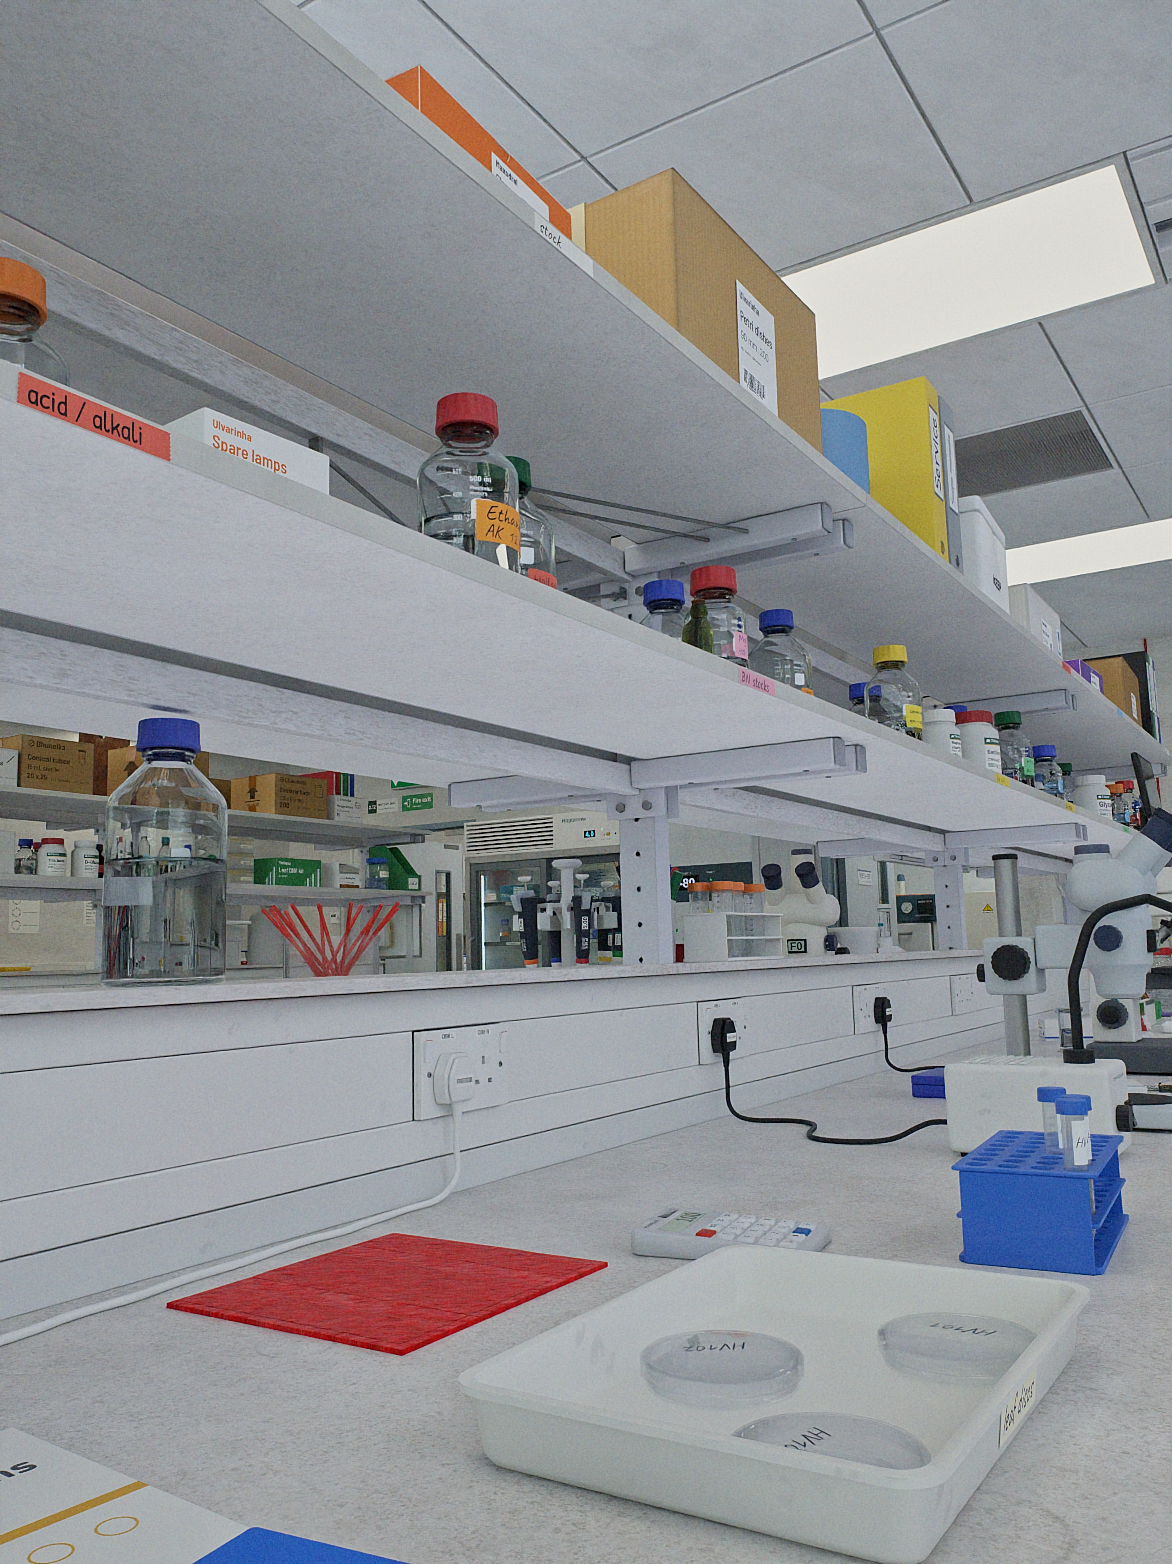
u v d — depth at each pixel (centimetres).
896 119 233.6
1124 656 398.3
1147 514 458.6
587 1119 149.5
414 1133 123.0
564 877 192.9
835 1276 80.9
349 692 133.4
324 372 122.9
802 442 146.0
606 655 111.5
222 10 75.7
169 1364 75.3
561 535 164.6
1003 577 246.8
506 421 135.2
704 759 167.4
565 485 154.2
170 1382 72.1
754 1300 83.3
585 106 227.9
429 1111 123.9
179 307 118.4
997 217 266.4
